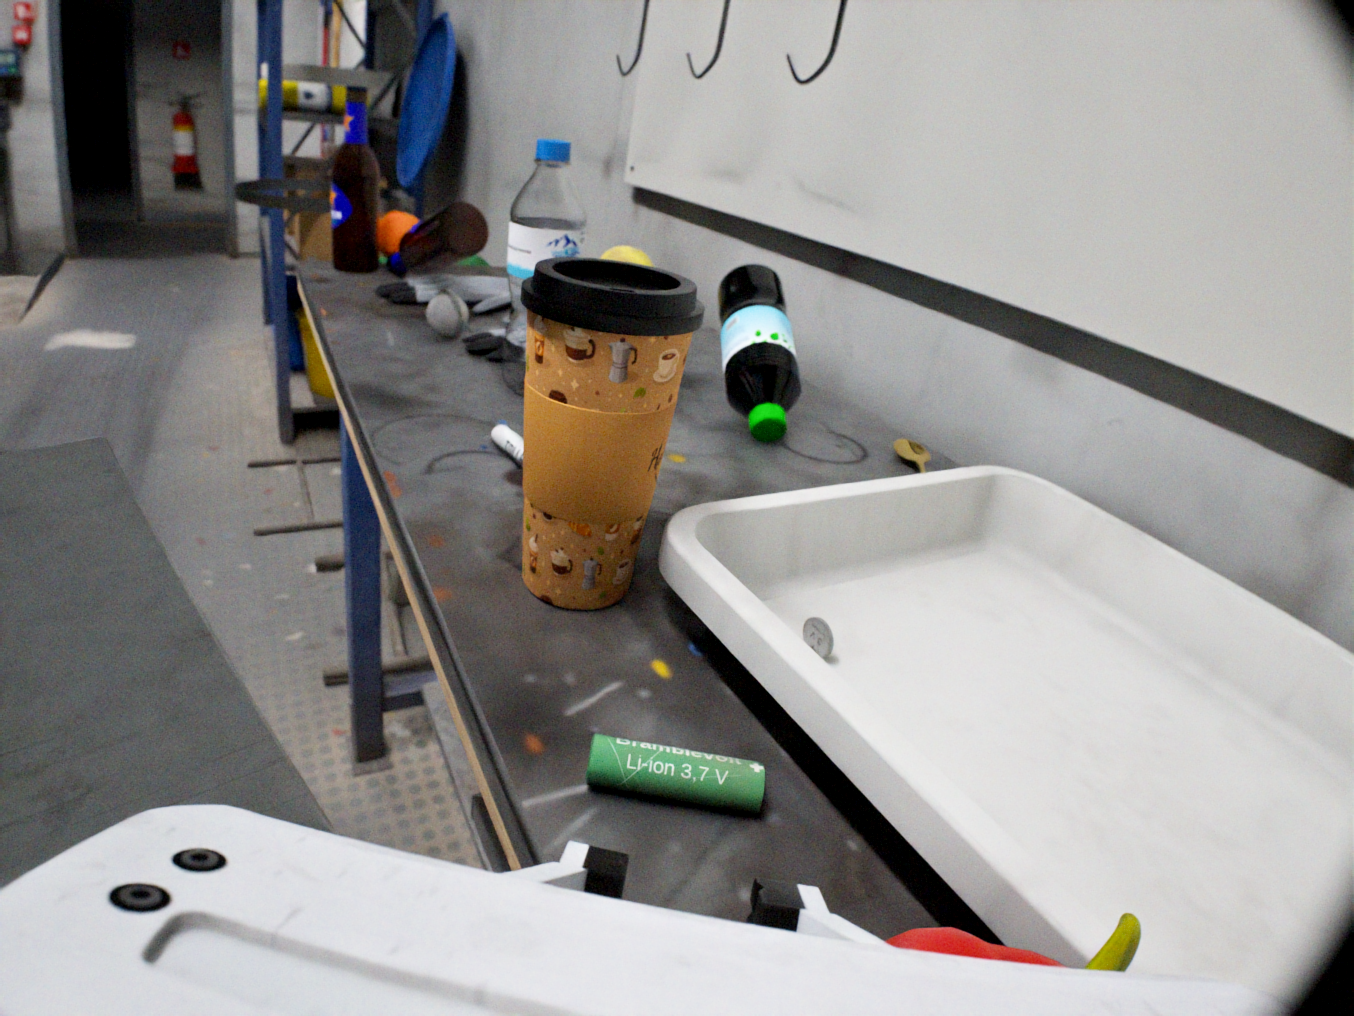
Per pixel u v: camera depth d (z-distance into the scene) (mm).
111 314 3445
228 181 4511
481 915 111
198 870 106
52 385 2631
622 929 113
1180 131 428
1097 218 487
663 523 468
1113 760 316
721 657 357
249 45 4220
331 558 1848
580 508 344
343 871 116
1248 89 386
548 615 369
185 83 5246
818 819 277
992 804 287
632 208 1112
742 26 811
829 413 704
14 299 3356
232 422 2547
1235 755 324
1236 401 433
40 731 223
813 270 777
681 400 683
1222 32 392
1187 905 246
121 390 2669
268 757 231
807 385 776
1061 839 273
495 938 104
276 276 2197
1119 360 501
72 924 83
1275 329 394
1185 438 465
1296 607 407
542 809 266
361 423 546
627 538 362
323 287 881
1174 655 393
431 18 2053
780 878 252
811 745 312
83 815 200
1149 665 386
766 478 551
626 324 298
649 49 993
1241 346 412
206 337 3302
